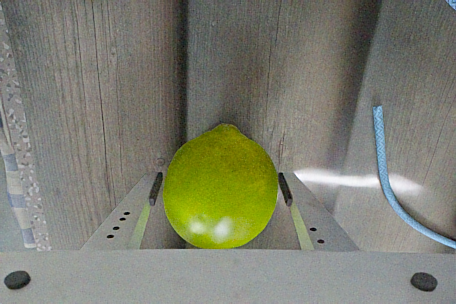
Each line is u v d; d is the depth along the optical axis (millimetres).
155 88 176
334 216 219
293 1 149
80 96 179
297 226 146
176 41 161
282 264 86
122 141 194
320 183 206
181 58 166
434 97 172
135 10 153
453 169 195
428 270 84
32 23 157
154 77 173
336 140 190
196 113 184
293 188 161
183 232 181
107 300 77
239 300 76
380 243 229
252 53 164
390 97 173
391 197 204
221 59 166
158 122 187
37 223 230
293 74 169
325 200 213
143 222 147
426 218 216
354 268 84
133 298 77
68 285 81
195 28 158
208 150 155
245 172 156
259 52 164
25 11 154
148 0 151
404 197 208
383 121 181
